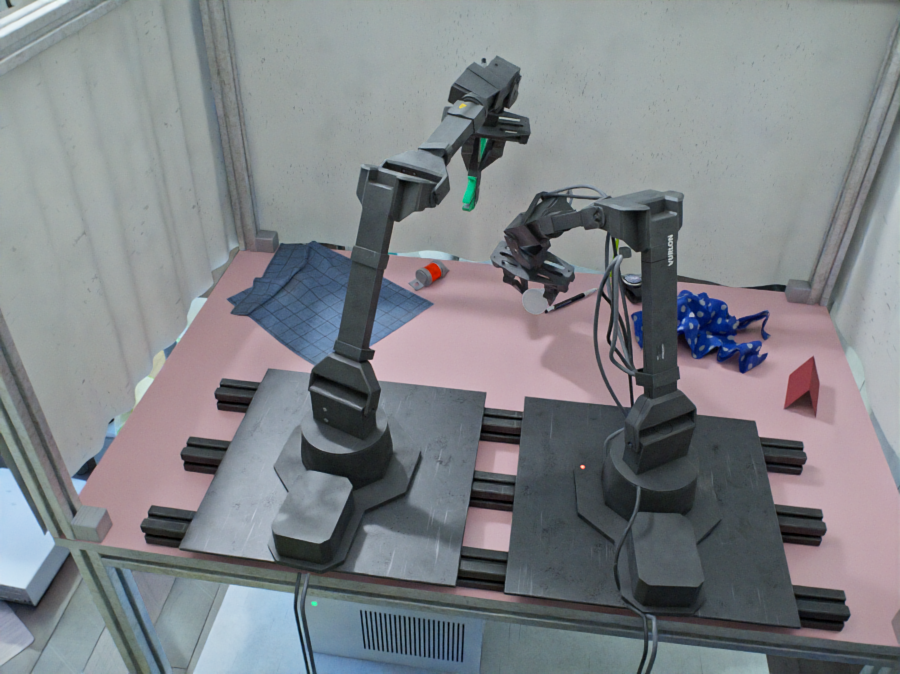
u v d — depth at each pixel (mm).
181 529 1075
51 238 1071
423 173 1074
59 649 1926
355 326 1058
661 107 1460
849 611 1002
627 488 1064
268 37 1472
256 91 1535
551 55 1427
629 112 1471
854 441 1306
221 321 1516
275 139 1598
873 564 1109
